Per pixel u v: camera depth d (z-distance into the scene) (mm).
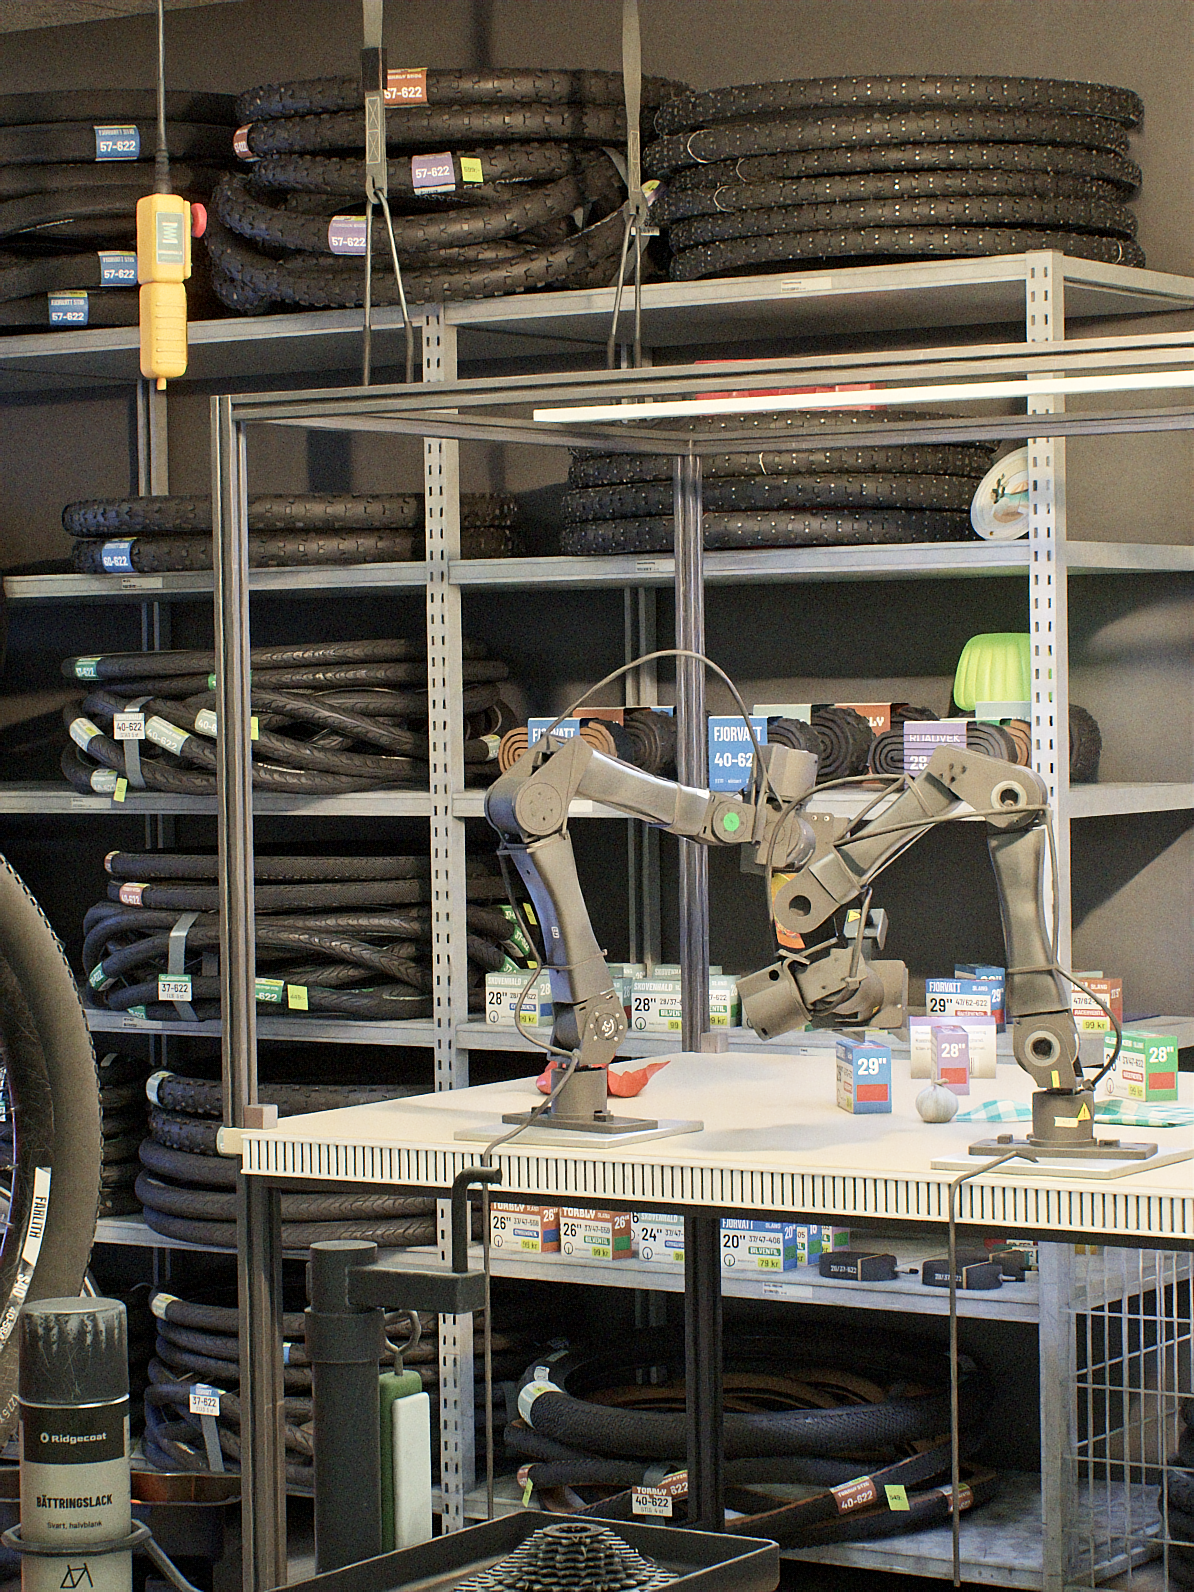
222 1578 5799
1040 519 5609
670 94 6165
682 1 6621
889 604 6437
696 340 6545
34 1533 2337
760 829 4630
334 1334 2486
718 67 6586
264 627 7155
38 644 7457
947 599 6377
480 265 5986
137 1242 6581
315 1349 2492
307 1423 6836
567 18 6750
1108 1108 4651
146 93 6507
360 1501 2495
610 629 6740
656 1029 6028
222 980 4687
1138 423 5145
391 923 6284
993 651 6125
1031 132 5668
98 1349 2332
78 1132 3567
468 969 6410
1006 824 4189
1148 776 6189
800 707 6033
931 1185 4147
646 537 5862
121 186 6453
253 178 6180
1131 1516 5986
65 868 7436
